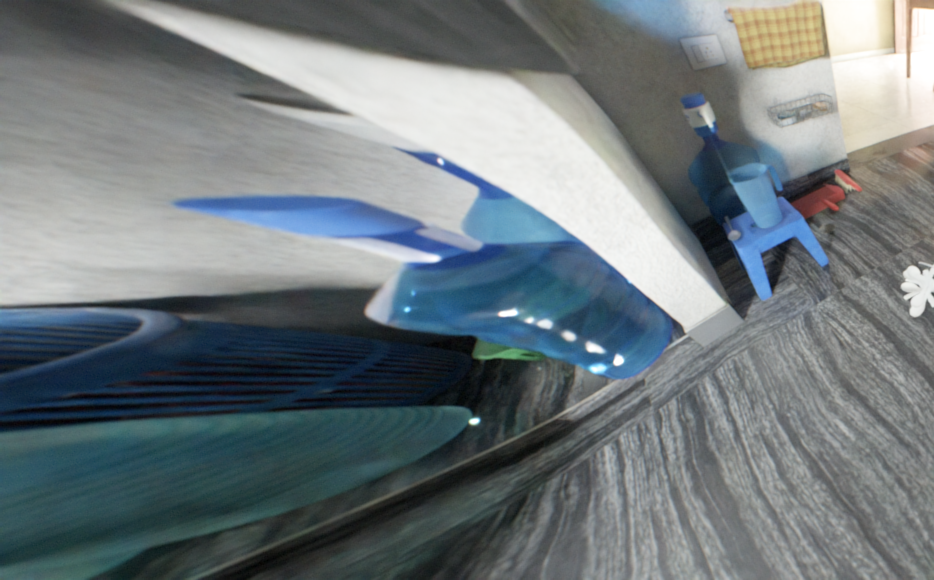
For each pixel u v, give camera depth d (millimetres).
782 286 998
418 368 659
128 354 522
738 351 834
